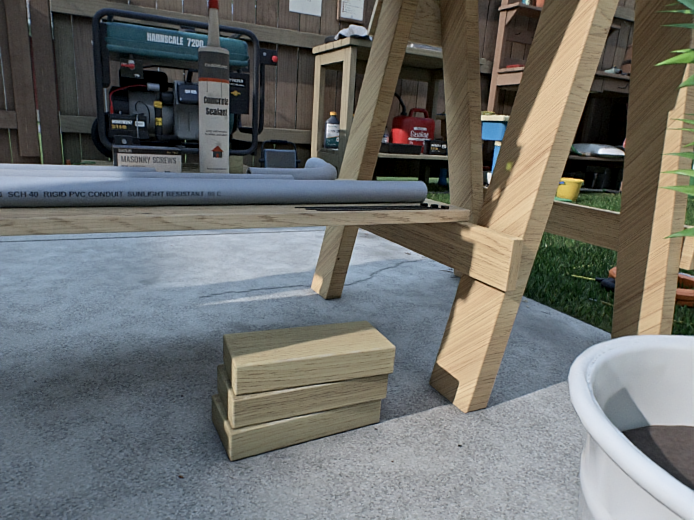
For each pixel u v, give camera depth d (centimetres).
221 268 127.2
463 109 114.5
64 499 48.4
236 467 54.4
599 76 350.7
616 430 24.6
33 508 47.0
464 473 55.9
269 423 56.4
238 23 290.4
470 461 58.1
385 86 102.1
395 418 65.8
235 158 231.6
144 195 55.5
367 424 63.5
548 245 176.7
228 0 288.5
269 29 299.1
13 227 46.6
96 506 47.8
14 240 140.6
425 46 287.2
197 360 77.9
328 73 326.7
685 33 68.9
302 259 140.9
